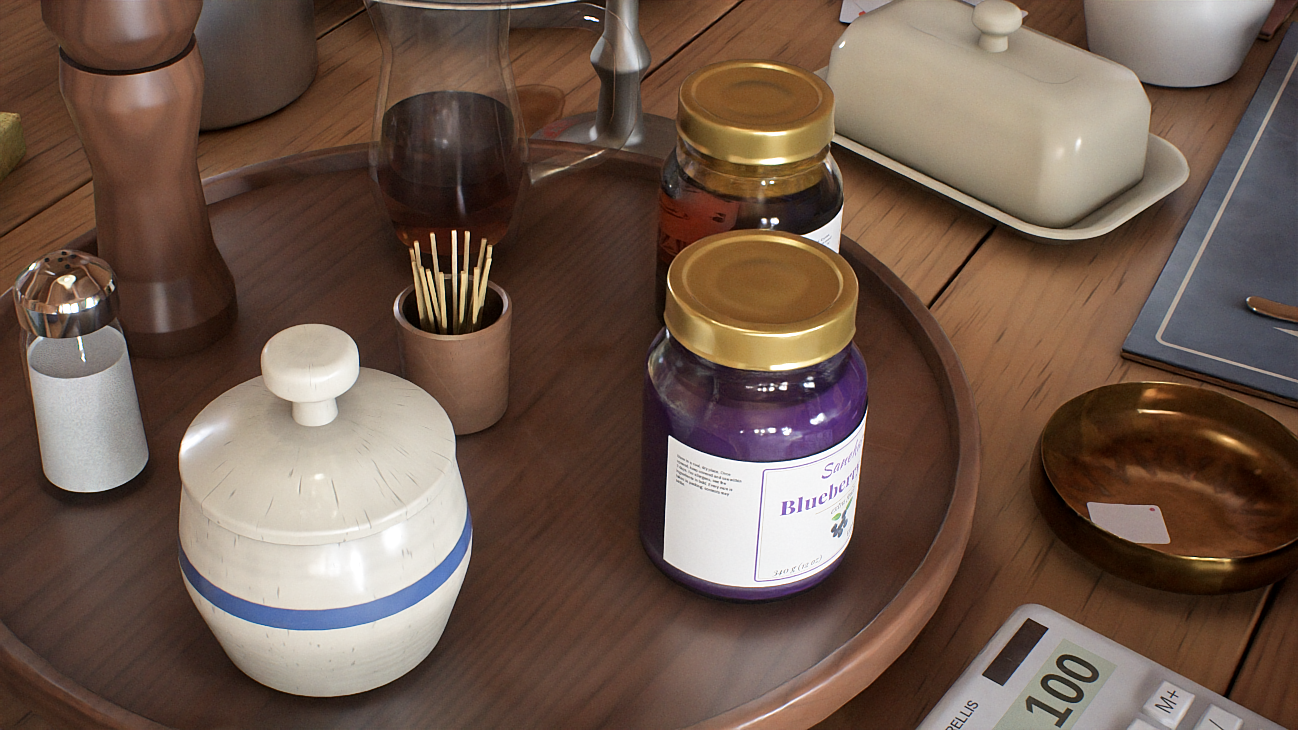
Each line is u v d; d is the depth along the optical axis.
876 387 0.734
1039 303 0.848
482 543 0.656
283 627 0.562
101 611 0.623
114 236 0.715
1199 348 0.814
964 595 0.694
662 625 0.626
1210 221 0.897
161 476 0.679
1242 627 0.684
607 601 0.634
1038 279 0.864
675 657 0.614
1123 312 0.844
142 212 0.707
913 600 0.627
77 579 0.635
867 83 0.925
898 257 0.875
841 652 0.606
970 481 0.677
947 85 0.896
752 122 0.695
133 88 0.673
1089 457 0.753
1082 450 0.754
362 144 0.856
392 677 0.595
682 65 1.022
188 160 0.708
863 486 0.686
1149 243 0.891
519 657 0.612
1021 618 0.656
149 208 0.707
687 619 0.628
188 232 0.721
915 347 0.756
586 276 0.790
